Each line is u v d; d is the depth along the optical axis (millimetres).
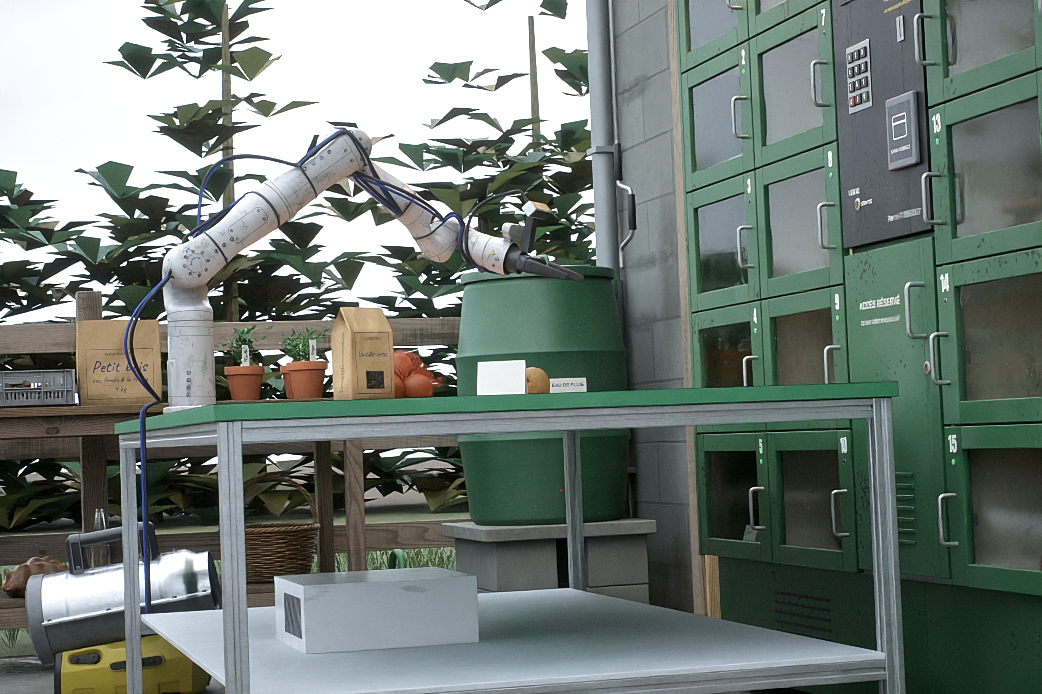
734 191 4763
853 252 4205
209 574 5433
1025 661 3640
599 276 6494
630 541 6396
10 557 6537
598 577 6360
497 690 3409
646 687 3490
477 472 6441
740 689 3529
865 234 4105
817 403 3600
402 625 4028
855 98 4129
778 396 3569
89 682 5239
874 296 4072
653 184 6682
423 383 4140
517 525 6372
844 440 4223
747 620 4881
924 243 3863
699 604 6324
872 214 4072
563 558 6599
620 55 6965
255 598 6089
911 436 3934
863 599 4269
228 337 6773
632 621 4390
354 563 6168
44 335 6607
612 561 6376
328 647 3984
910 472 3941
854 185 4148
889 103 3962
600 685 3459
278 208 4137
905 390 3953
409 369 4165
